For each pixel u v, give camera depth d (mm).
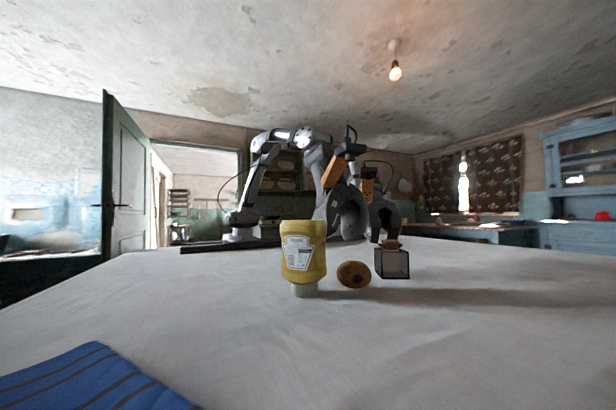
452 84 1655
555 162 1946
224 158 3428
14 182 1610
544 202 2212
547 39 1232
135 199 1634
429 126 2449
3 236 1473
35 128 1670
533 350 177
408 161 3578
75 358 169
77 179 1763
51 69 1429
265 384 145
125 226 1424
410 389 140
